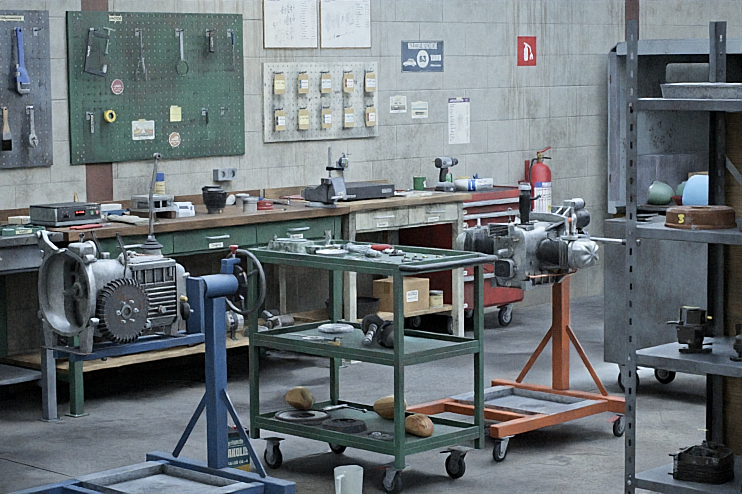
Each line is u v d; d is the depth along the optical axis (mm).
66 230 8442
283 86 10282
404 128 11130
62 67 9214
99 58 9359
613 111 12427
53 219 8566
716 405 5355
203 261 10000
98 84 9364
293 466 7410
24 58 9016
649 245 8735
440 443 6939
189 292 6543
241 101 10101
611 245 8897
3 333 8921
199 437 8002
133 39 9512
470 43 11532
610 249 8904
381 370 9688
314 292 10651
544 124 12144
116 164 9510
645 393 8947
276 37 10282
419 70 11190
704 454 4974
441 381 9338
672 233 4882
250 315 7304
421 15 11175
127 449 7768
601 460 7464
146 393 9081
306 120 10434
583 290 12589
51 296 6218
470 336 10849
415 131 11205
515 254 7804
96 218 8732
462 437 7033
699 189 8595
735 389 5333
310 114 10502
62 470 7379
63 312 6202
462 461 7137
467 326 11258
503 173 11861
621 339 8902
